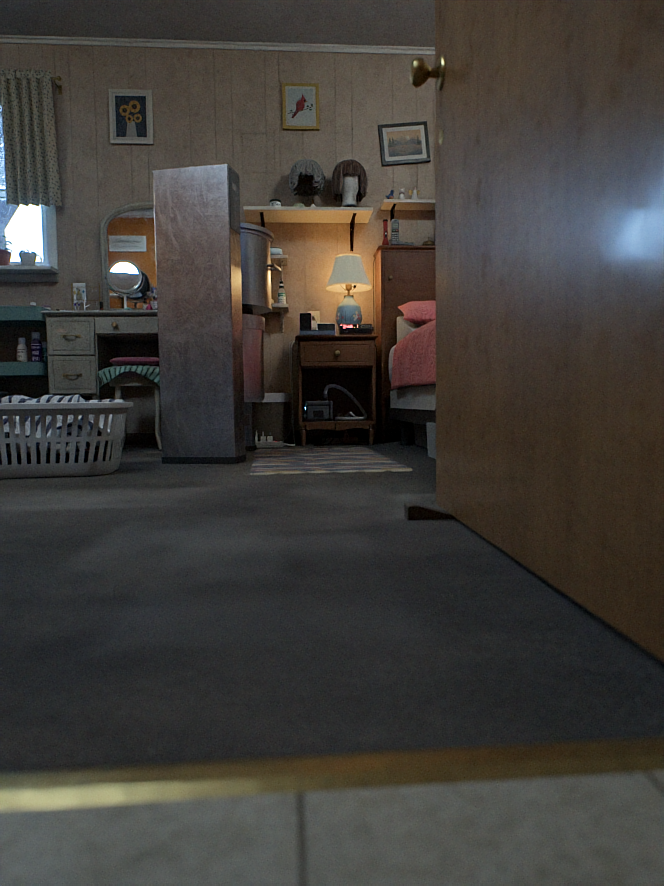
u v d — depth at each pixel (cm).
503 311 94.2
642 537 58.0
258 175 372.1
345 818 36.8
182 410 253.3
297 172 352.9
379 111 375.0
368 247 379.7
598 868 32.6
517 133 87.3
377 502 151.5
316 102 369.9
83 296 368.6
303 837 35.2
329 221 373.9
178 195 247.3
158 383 315.3
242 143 370.3
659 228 54.5
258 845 34.6
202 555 101.0
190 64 365.3
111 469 222.1
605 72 63.1
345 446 342.3
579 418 70.1
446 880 31.9
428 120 377.5
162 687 54.1
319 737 45.7
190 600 77.9
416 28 353.5
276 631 67.0
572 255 71.1
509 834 35.3
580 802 38.0
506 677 55.2
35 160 355.8
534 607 73.6
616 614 62.9
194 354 250.7
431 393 254.0
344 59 371.6
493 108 97.1
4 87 346.7
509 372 92.1
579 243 69.4
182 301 250.0
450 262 124.2
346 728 46.9
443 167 128.4
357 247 379.2
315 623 69.3
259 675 56.2
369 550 102.8
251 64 367.8
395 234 365.1
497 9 94.5
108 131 364.2
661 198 54.1
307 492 169.8
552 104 75.7
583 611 72.0
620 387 61.3
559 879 31.9
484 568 90.9
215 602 77.0
